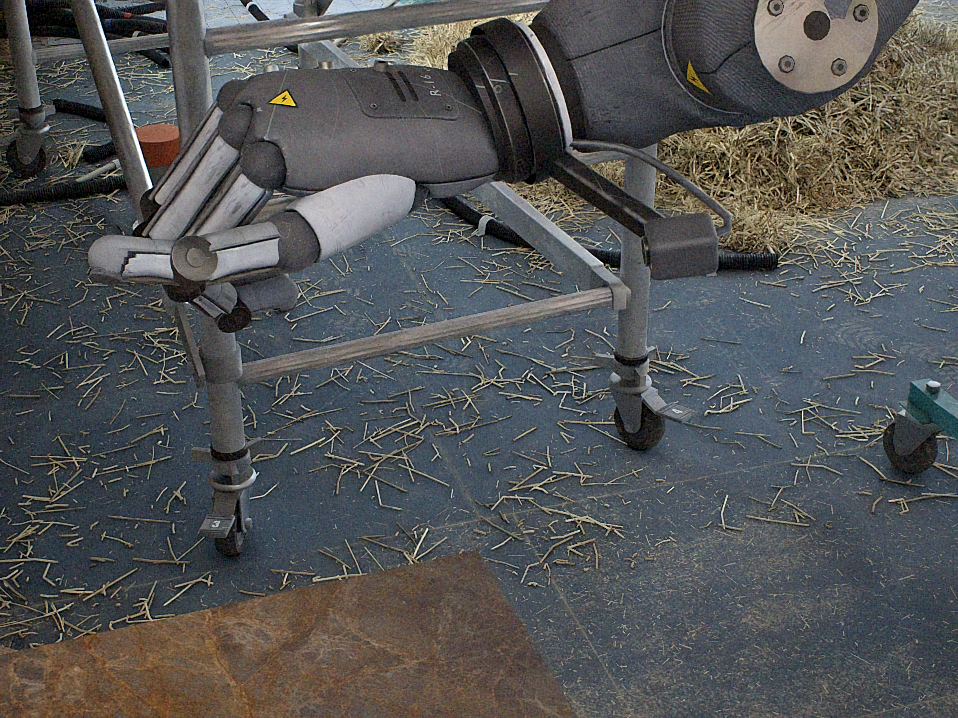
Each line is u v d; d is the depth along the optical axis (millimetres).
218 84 4383
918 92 3866
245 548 2412
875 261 3321
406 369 2914
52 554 2403
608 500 2523
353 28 2112
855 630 2227
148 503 2524
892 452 2597
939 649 2190
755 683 2127
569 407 2786
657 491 2545
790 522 2458
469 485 2564
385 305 3152
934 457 2542
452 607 1034
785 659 2172
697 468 2606
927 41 4228
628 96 584
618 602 2286
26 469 2617
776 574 2345
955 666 2158
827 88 527
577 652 2187
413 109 570
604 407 2786
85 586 2330
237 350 2262
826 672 2147
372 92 570
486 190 2902
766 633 2222
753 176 3591
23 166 3762
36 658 991
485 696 956
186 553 2402
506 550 2403
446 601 1040
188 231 563
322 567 2367
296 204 553
